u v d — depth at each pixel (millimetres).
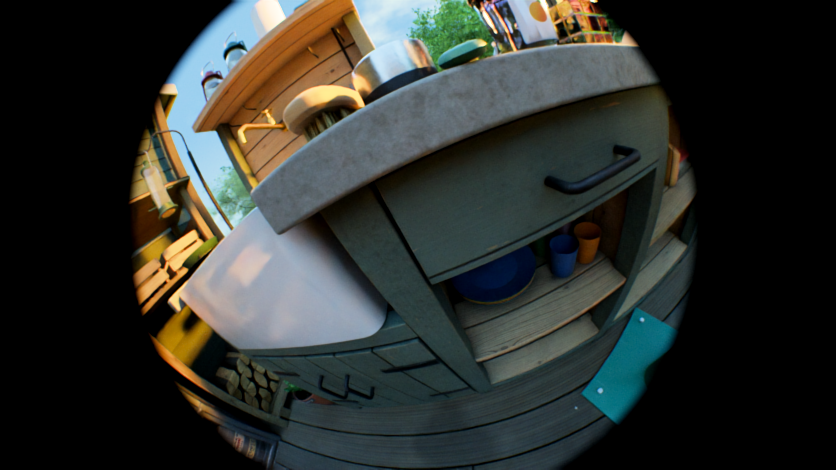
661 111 98
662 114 100
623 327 392
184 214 765
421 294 215
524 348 509
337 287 201
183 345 465
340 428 530
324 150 101
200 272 179
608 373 310
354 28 396
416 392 419
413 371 327
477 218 164
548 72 79
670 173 236
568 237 382
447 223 166
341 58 479
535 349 485
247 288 191
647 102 95
